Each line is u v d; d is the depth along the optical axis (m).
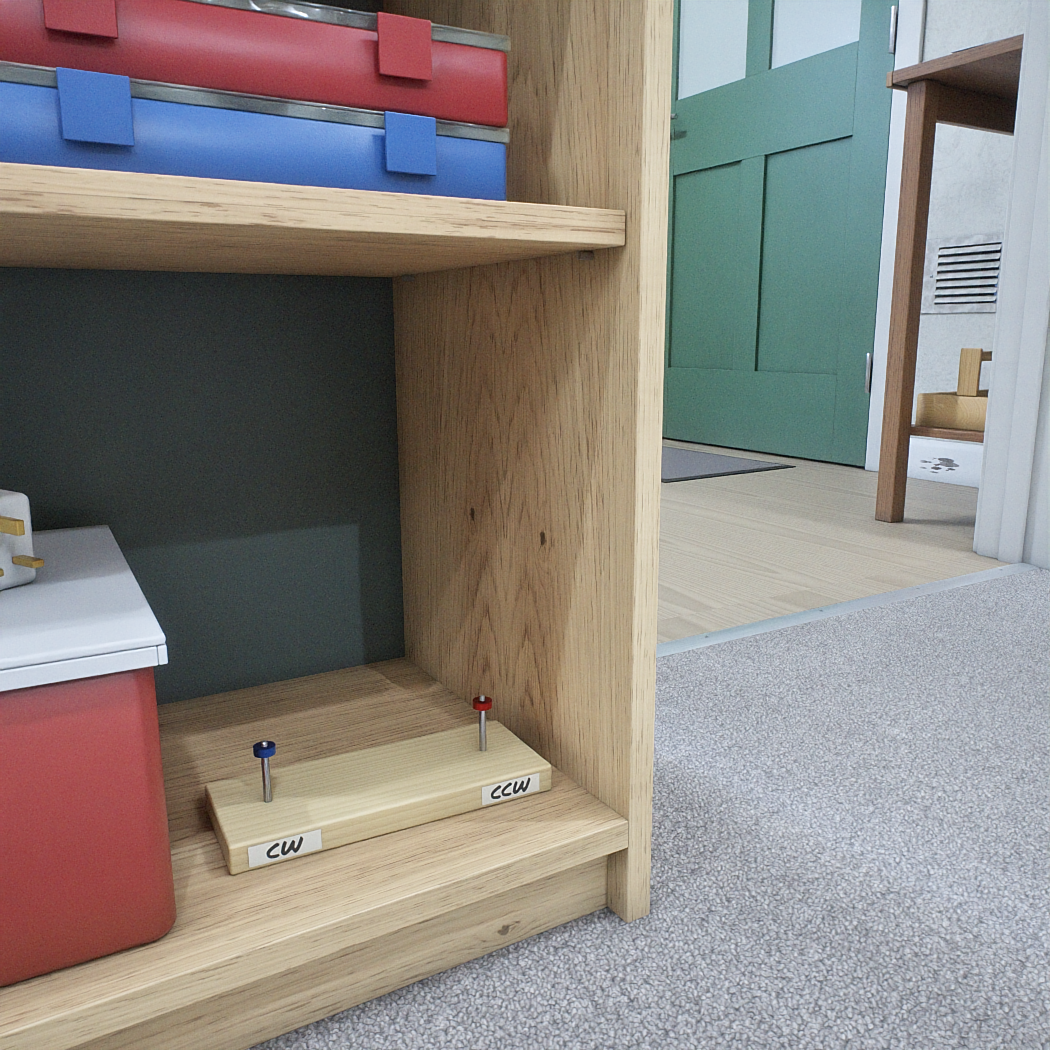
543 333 0.568
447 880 0.488
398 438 0.783
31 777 0.396
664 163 0.476
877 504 1.739
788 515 1.795
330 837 0.515
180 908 0.465
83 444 0.659
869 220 2.286
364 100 0.450
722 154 2.692
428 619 0.771
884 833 0.660
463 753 0.595
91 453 0.663
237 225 0.387
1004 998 0.497
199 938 0.442
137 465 0.681
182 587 0.713
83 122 0.379
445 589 0.735
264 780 0.531
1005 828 0.666
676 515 1.801
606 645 0.546
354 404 0.759
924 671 0.973
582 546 0.557
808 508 1.865
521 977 0.515
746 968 0.521
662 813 0.689
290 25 0.427
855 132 2.292
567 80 0.517
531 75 0.548
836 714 0.865
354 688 0.752
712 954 0.533
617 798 0.554
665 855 0.634
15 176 0.341
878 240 2.270
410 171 0.460
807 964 0.524
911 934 0.550
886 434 1.704
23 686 0.384
